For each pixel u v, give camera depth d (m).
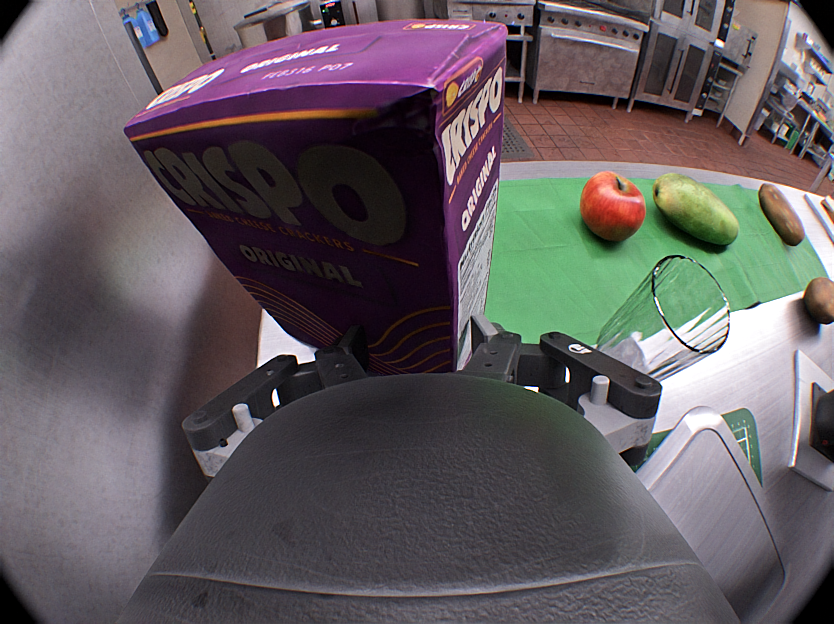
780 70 1.295
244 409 0.082
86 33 0.079
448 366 0.172
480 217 0.113
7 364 0.066
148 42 1.177
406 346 0.164
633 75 1.725
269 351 0.266
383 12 1.671
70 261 0.122
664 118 2.078
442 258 0.092
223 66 0.090
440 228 0.081
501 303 0.266
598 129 1.929
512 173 0.349
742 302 0.232
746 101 1.572
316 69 0.060
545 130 1.924
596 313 0.251
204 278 0.284
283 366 0.113
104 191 0.149
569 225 0.301
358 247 0.106
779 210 0.247
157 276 0.214
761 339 0.209
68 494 0.086
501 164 0.359
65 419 0.103
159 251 0.217
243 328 0.353
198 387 0.252
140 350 0.186
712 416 0.163
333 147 0.063
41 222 0.094
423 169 0.066
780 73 1.337
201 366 0.262
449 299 0.112
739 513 0.117
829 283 0.164
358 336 0.150
